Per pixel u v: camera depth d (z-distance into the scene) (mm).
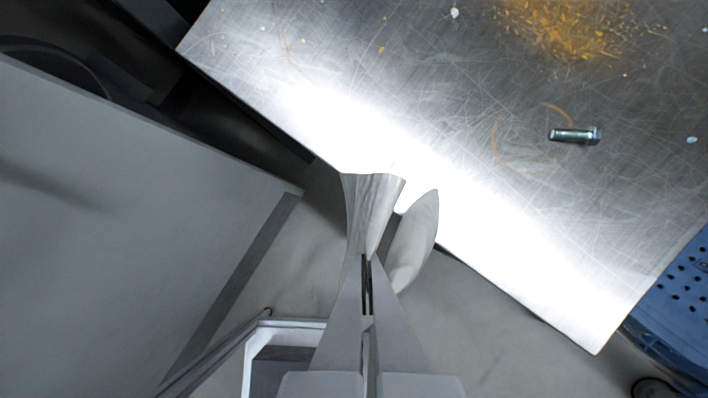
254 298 1160
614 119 332
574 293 319
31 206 323
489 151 341
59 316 439
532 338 1045
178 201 510
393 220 1132
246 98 381
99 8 862
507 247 329
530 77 345
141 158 398
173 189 482
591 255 320
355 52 371
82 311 470
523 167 336
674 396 910
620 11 342
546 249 325
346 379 78
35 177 311
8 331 390
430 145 349
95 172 357
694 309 858
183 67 1026
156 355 790
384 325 107
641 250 317
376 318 111
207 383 1147
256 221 876
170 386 644
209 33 394
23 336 411
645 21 339
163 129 404
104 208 394
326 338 100
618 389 1010
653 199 320
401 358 90
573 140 333
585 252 321
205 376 721
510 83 347
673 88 329
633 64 336
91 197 370
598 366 1020
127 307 559
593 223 323
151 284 582
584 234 323
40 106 283
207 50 393
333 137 363
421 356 91
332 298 1128
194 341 983
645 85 332
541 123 339
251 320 1017
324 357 92
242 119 1241
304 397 73
